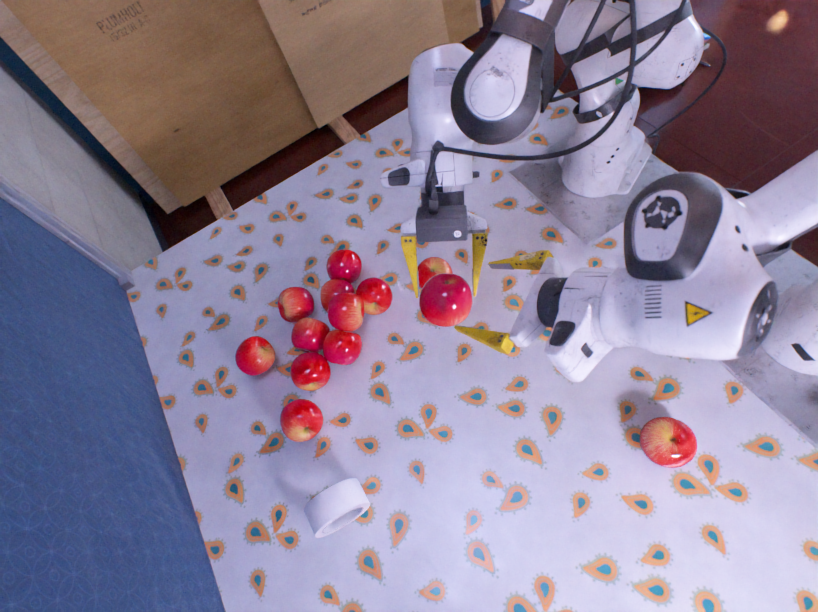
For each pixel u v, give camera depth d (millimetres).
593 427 846
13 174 1363
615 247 1012
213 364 1072
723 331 395
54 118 2020
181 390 1056
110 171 2314
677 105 2213
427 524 824
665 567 728
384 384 966
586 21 797
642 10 718
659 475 789
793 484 747
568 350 483
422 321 1018
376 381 972
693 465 787
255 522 884
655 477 789
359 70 2495
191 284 1202
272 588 824
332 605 793
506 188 1149
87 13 1810
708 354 417
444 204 640
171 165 2328
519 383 911
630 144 998
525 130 558
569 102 1245
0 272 804
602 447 827
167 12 1933
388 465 886
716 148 2053
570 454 832
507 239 1077
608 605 720
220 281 1187
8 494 568
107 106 2035
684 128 2140
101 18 1840
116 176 2358
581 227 1039
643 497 779
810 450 764
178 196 2446
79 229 1551
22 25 1749
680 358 874
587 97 886
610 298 468
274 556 848
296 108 2466
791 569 697
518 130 514
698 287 411
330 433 938
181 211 2546
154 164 2285
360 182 1257
